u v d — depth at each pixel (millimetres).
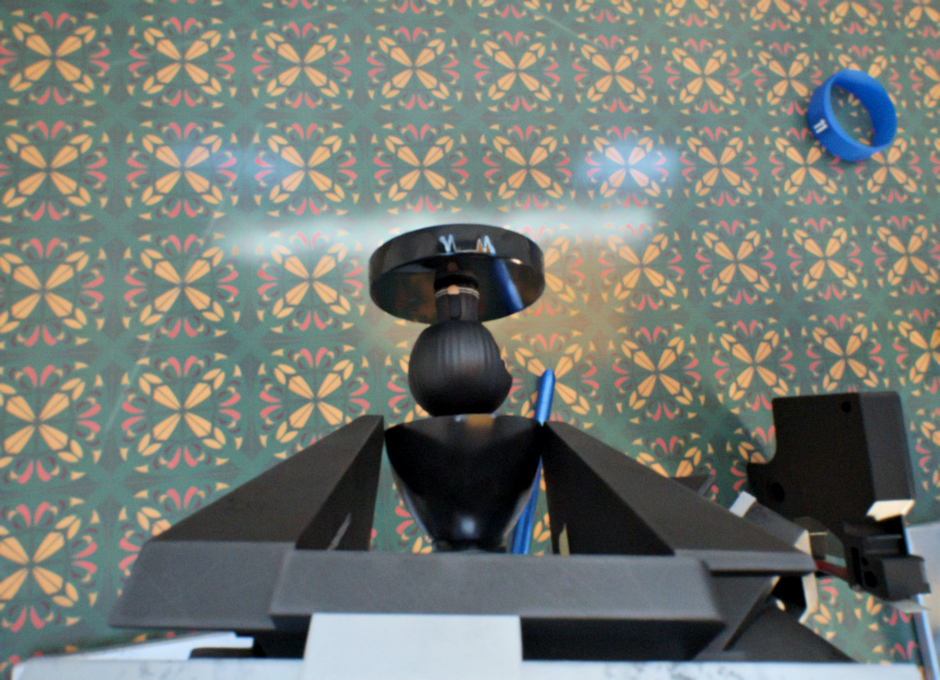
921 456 384
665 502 91
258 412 315
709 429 361
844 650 349
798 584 211
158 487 299
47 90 327
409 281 175
